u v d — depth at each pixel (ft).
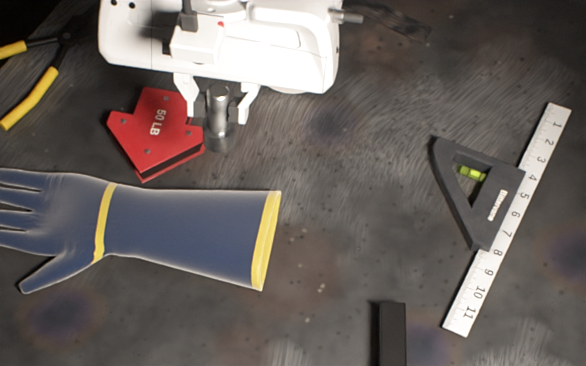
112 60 2.794
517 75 3.714
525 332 3.236
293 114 3.629
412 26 3.806
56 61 3.697
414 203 3.458
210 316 3.259
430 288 3.308
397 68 3.727
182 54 2.493
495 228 3.336
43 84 3.642
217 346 3.210
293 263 3.349
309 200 3.462
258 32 2.669
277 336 3.227
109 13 2.697
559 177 3.509
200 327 3.241
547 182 3.499
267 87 3.685
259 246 3.211
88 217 3.317
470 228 3.336
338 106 3.646
